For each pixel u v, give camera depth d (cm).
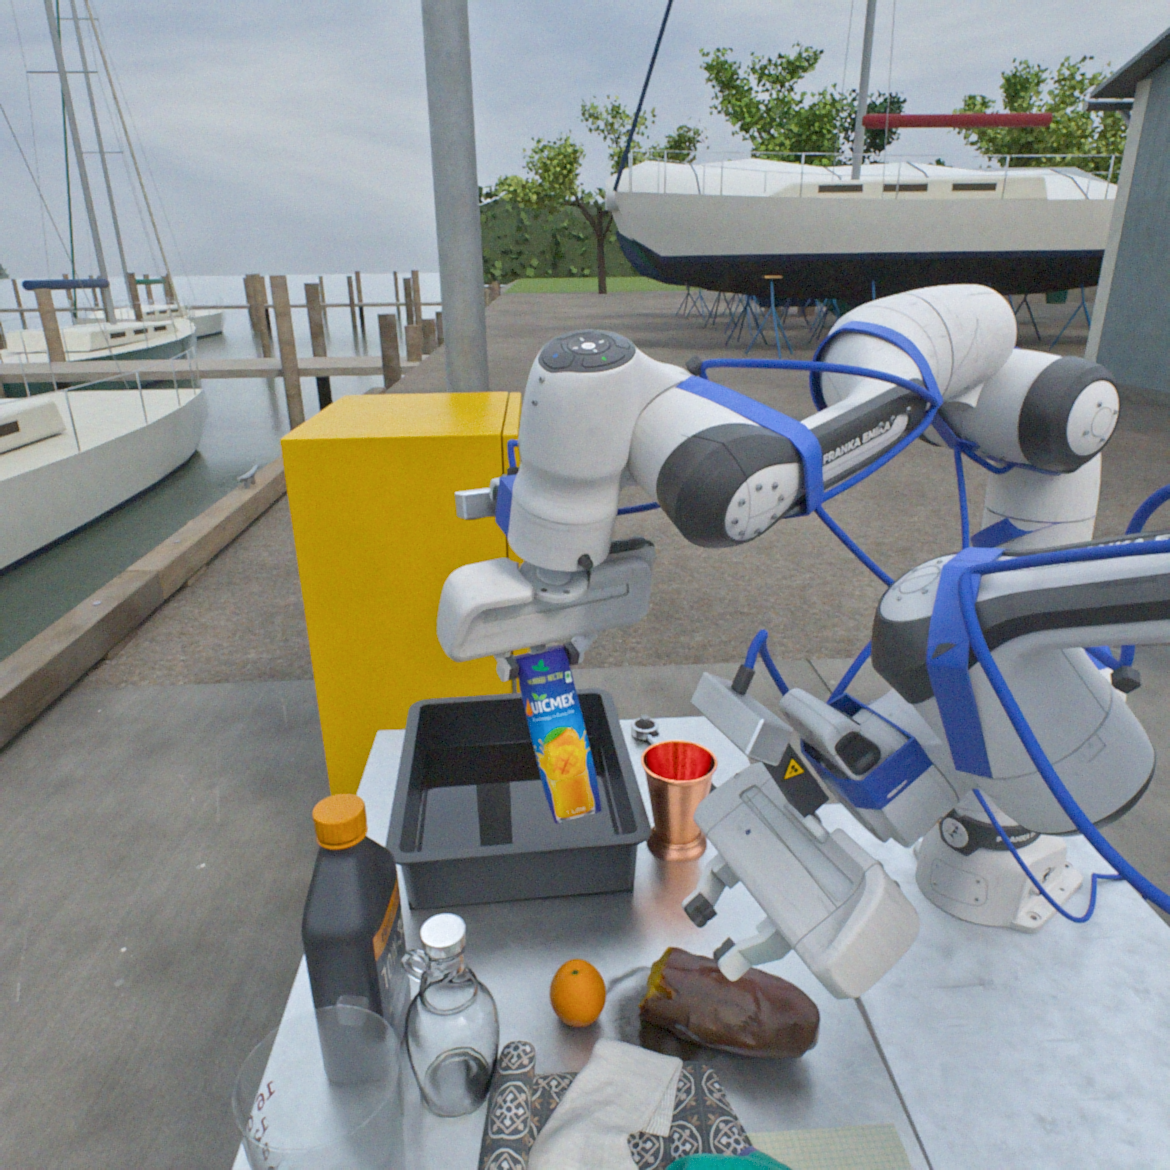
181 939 189.3
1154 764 46.9
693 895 60.4
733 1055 67.6
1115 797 45.9
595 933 80.2
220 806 236.3
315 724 278.5
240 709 288.7
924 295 74.3
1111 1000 93.9
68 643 297.3
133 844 221.1
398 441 161.9
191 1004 172.4
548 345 61.4
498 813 96.4
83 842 222.1
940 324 72.3
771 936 53.2
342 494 164.9
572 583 72.5
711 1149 58.7
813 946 49.5
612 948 78.4
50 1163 141.9
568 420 59.9
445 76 200.6
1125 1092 83.5
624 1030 69.8
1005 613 42.7
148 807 236.3
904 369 68.5
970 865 104.4
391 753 110.6
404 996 69.5
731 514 59.7
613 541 74.1
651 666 315.8
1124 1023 91.1
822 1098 64.0
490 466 164.8
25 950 186.8
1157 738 263.8
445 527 168.6
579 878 83.8
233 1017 169.3
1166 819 225.5
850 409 64.8
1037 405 75.9
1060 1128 80.1
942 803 54.9
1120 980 96.5
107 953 185.7
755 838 59.5
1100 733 45.5
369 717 182.8
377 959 62.3
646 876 87.6
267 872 210.1
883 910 48.8
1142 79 876.2
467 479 165.4
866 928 48.4
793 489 62.4
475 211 214.0
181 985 177.1
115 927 193.0
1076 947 101.3
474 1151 60.5
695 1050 67.9
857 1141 60.8
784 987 66.4
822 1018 70.8
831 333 72.8
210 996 174.3
